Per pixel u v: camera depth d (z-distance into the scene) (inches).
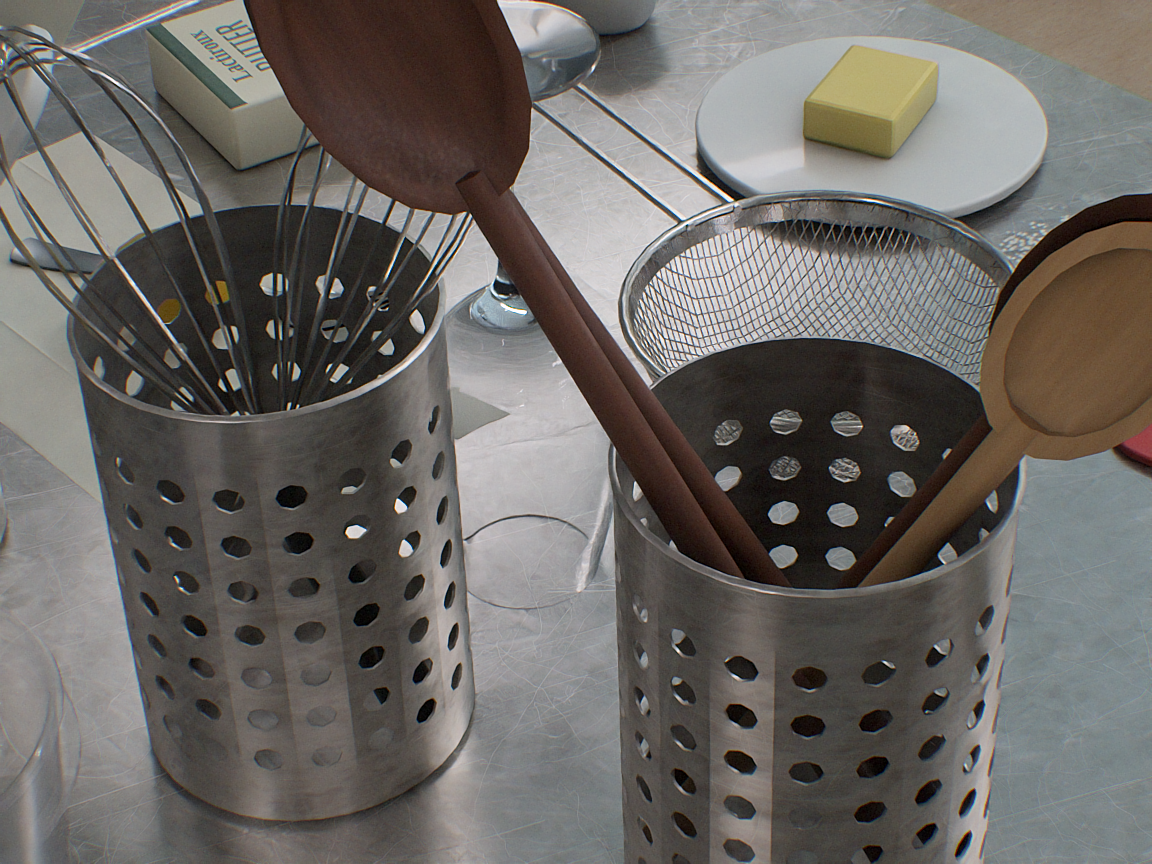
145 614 32.46
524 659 36.30
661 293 40.34
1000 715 35.05
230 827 33.86
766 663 27.46
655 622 28.24
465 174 26.12
